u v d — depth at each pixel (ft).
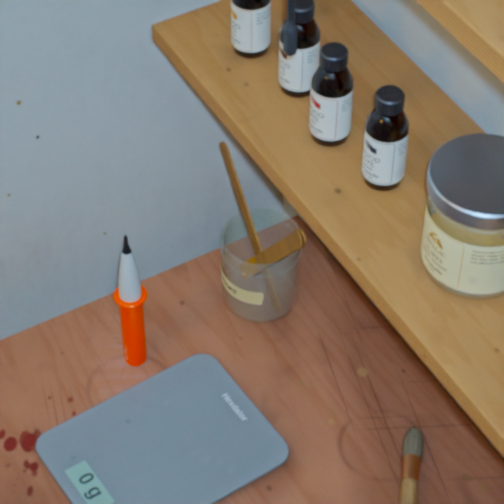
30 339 5.337
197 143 5.462
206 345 5.321
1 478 4.922
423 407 5.133
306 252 5.640
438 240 3.758
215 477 4.857
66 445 4.943
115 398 5.080
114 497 4.802
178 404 5.063
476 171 3.708
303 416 5.104
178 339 5.340
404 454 4.929
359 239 4.002
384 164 4.042
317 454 4.994
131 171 5.373
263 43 4.489
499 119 4.282
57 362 5.264
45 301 5.586
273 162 4.210
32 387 5.186
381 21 4.688
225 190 5.719
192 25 4.640
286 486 4.905
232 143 5.564
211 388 5.112
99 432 4.980
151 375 5.225
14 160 5.035
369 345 5.324
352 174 4.177
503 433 3.558
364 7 4.754
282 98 4.401
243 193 5.788
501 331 3.779
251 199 5.838
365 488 4.901
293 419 5.095
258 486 4.904
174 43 4.578
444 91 4.500
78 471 4.869
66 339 5.338
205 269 5.577
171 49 4.567
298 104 4.383
